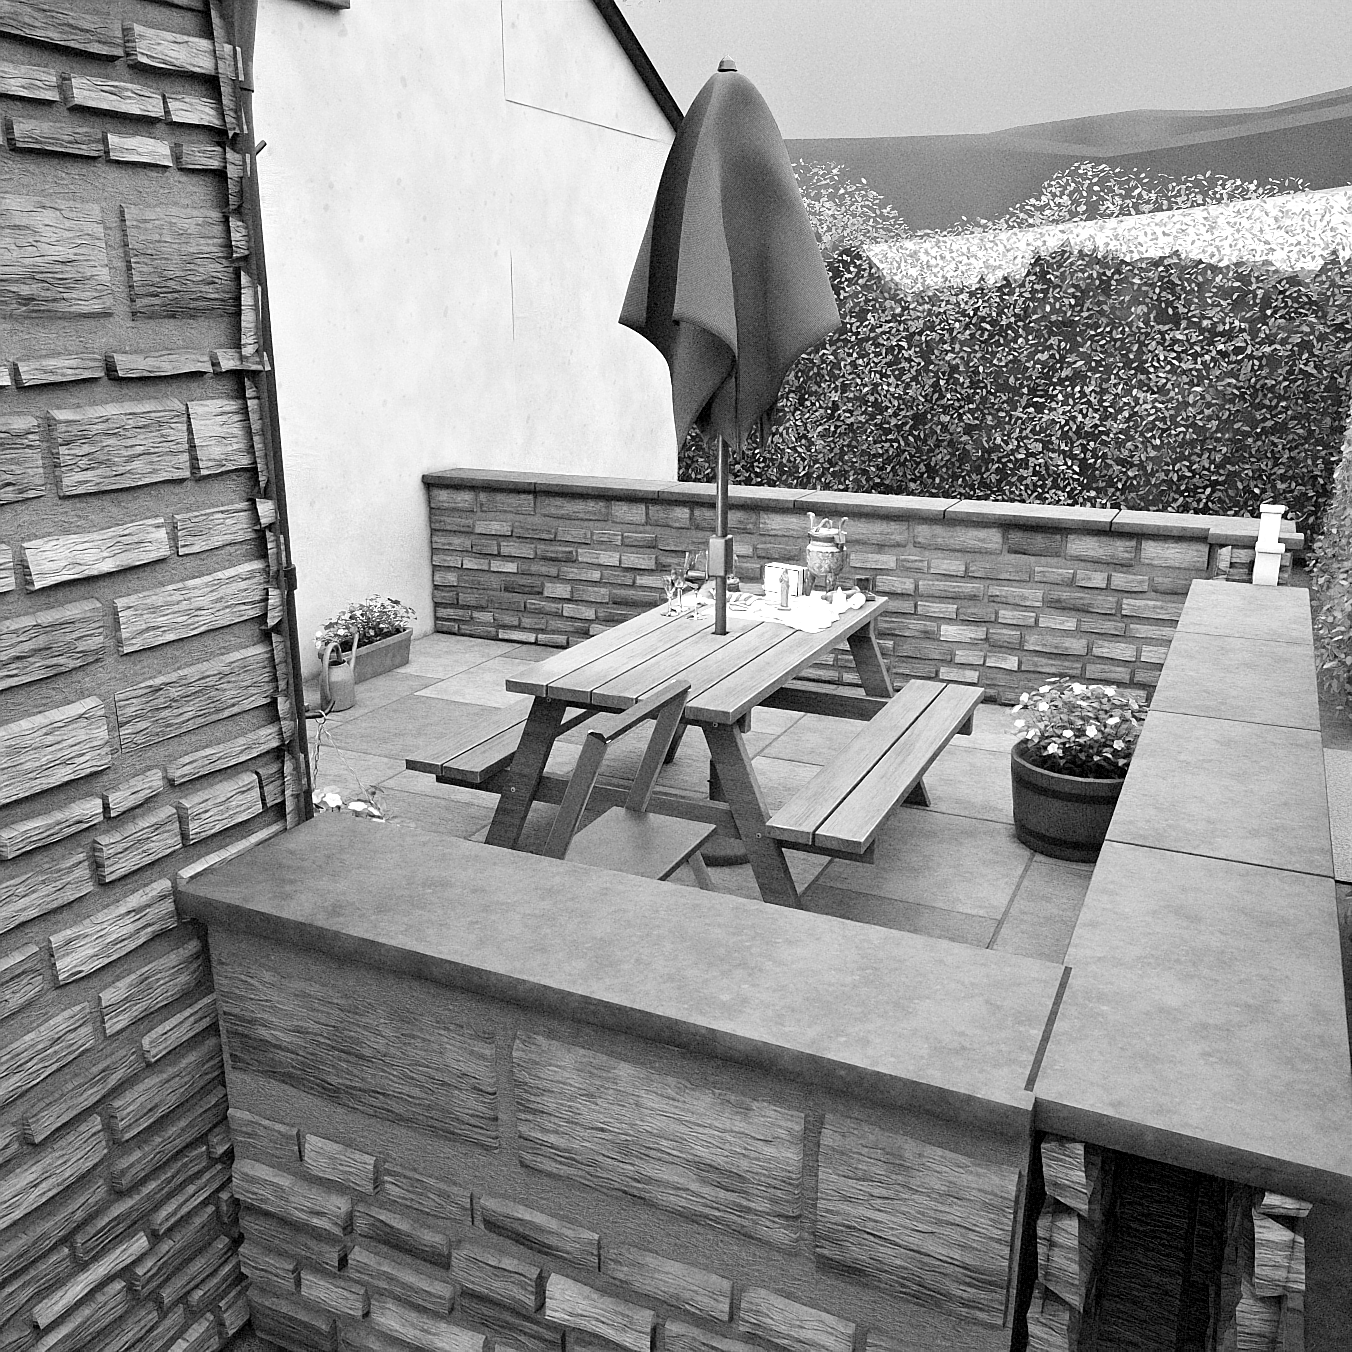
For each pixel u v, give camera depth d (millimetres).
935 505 5694
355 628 5971
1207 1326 2226
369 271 6162
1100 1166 1592
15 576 1629
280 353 5681
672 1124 1659
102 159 1670
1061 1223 1443
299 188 5664
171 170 1774
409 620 6812
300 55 5569
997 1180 1470
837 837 3224
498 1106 1803
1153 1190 2574
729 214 3609
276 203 5549
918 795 4566
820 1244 1595
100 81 1634
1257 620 3581
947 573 5683
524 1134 1778
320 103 5717
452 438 6964
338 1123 1963
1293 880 1941
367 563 6425
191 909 1903
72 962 1774
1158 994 1616
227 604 1960
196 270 1824
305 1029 1932
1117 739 4111
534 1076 1736
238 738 2030
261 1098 2028
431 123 6458
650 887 1914
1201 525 5175
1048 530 5454
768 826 3303
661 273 3919
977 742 5250
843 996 1610
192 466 1874
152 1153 1949
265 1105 2028
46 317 1621
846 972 1669
